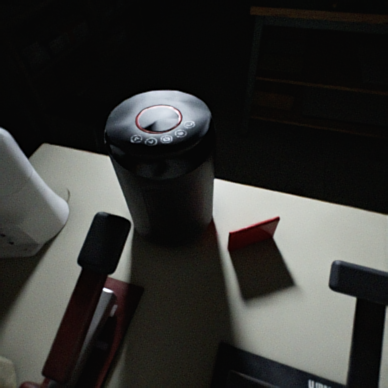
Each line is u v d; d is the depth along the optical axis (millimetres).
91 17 2525
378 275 326
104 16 2585
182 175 399
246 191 656
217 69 2871
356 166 1915
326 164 1939
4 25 1686
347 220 593
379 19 1337
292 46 2020
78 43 2314
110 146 410
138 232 596
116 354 448
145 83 2747
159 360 441
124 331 461
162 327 472
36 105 2173
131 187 427
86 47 2772
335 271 336
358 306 327
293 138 2130
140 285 521
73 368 372
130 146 381
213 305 492
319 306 484
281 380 409
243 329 465
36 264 557
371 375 305
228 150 2072
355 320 325
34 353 455
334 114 1975
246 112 1991
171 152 370
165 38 3424
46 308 501
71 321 382
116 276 534
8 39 1726
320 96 2127
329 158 1975
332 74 1755
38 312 497
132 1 2945
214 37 3386
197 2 4236
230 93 2570
